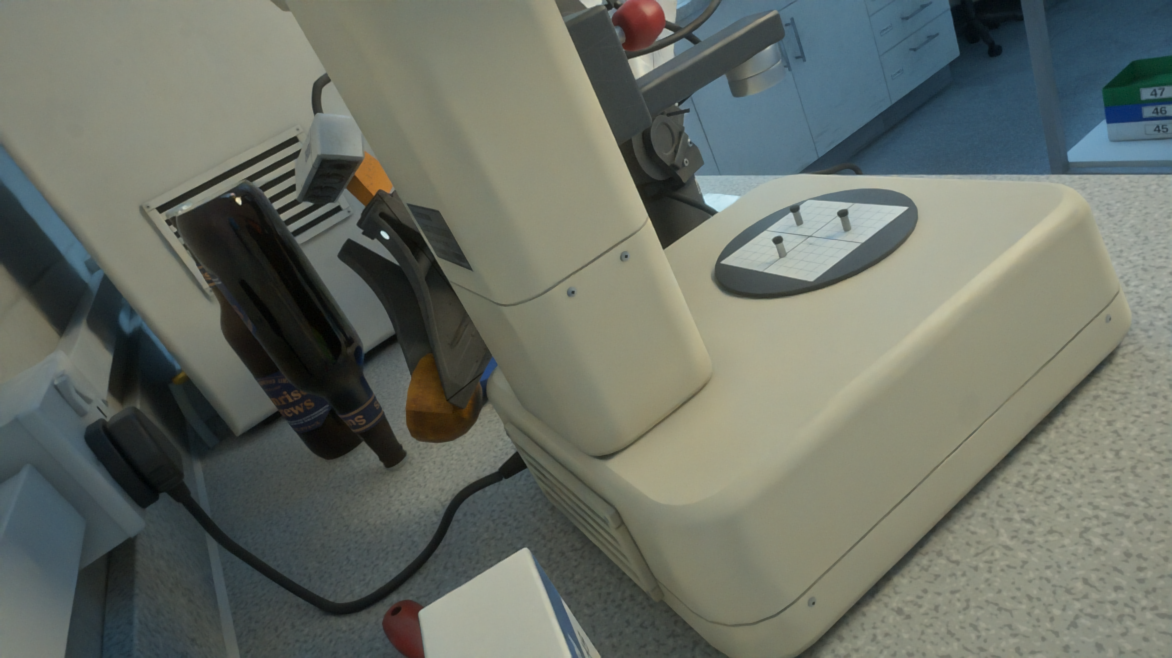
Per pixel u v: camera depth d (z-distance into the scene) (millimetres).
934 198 395
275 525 595
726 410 314
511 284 284
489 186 267
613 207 292
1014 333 324
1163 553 279
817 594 292
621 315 304
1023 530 311
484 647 224
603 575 393
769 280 389
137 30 657
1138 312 391
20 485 340
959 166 2690
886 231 381
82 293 984
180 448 769
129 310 1289
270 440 753
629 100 320
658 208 611
